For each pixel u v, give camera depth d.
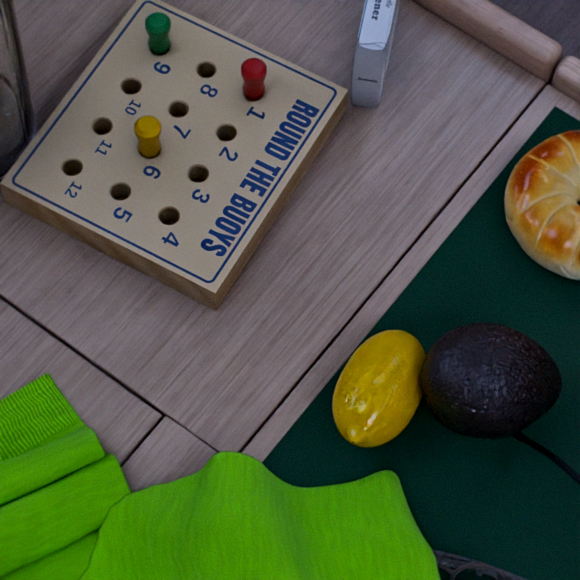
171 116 1.120
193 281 1.064
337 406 0.999
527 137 1.150
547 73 1.169
